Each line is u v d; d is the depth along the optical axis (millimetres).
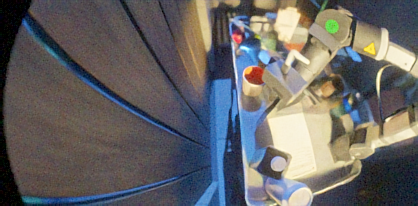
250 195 332
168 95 343
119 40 140
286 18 442
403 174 439
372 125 219
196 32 704
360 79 1321
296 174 347
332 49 140
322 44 155
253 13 1499
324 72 494
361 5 817
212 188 796
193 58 642
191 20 573
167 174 286
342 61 1200
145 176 196
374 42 90
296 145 382
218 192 945
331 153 358
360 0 784
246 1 1563
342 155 318
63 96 60
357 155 247
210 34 1063
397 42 62
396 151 500
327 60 176
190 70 584
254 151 382
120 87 156
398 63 72
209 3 993
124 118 165
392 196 487
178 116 414
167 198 256
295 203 182
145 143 217
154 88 266
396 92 1367
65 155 56
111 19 110
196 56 714
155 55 265
